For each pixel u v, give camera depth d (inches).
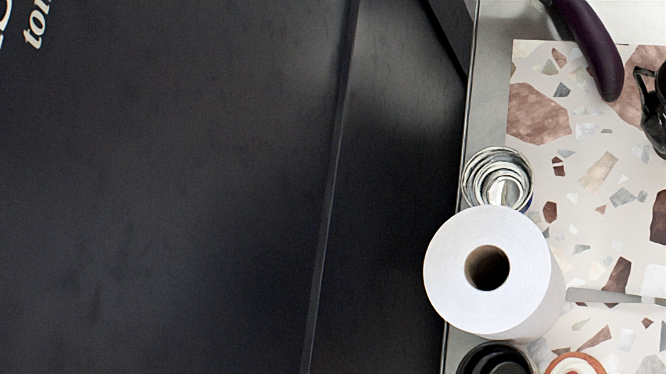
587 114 46.90
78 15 21.08
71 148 21.01
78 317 21.54
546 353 43.53
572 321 43.94
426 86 55.87
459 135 66.88
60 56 20.48
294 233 35.07
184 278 26.57
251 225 31.09
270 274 32.89
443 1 57.84
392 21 47.66
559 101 47.11
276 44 32.60
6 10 18.68
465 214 36.31
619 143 46.44
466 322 35.11
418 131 54.29
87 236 21.77
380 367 48.03
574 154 46.30
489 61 47.84
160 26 24.69
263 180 31.94
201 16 26.97
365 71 42.01
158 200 24.95
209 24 27.49
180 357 26.53
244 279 30.70
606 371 43.27
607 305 44.14
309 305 36.97
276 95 32.79
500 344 38.80
